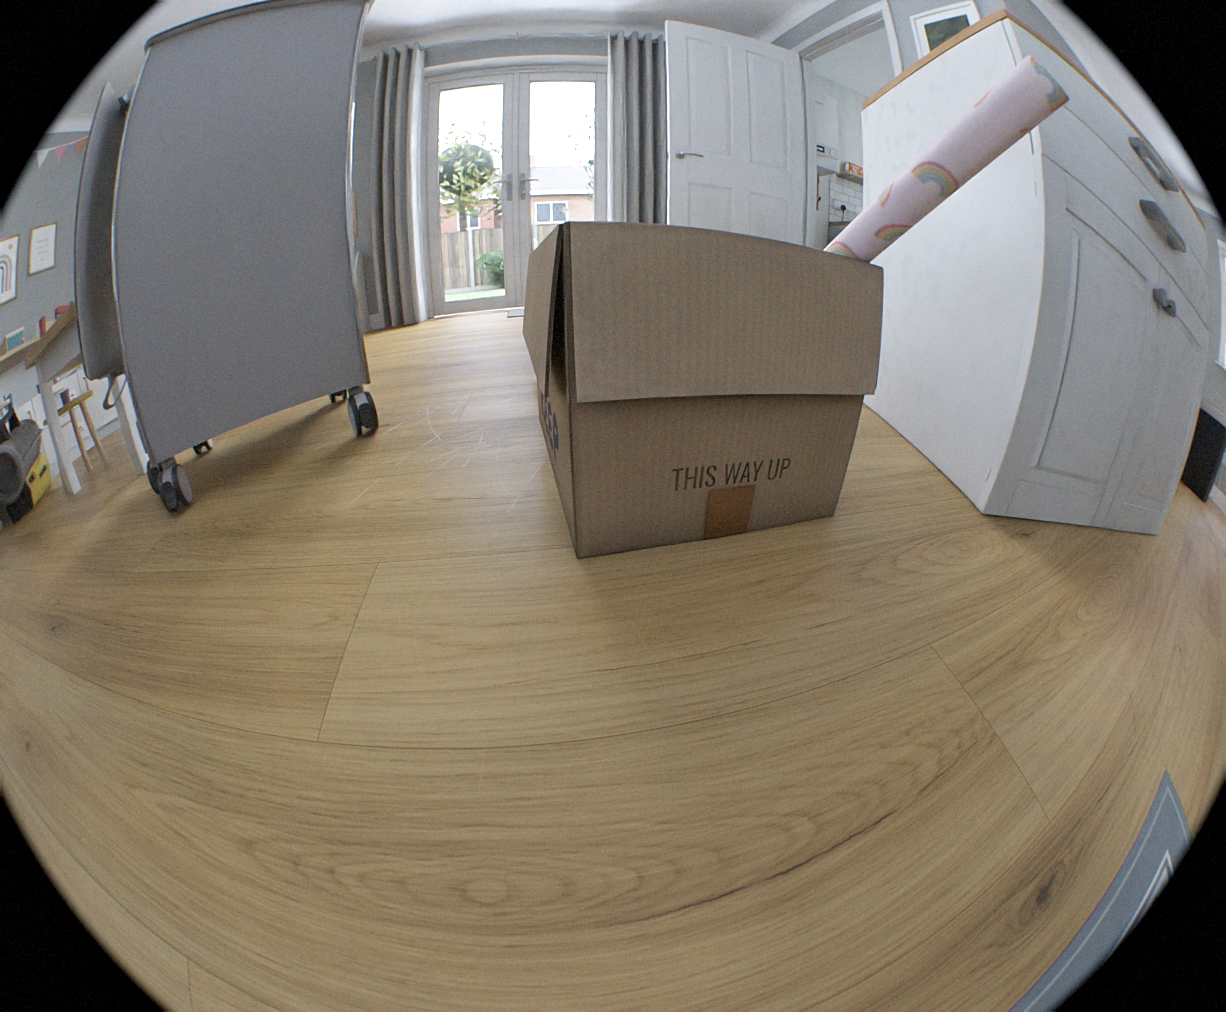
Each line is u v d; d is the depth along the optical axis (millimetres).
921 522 410
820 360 306
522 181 2372
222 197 300
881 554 363
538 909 130
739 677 255
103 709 132
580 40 1676
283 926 82
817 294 280
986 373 400
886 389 718
